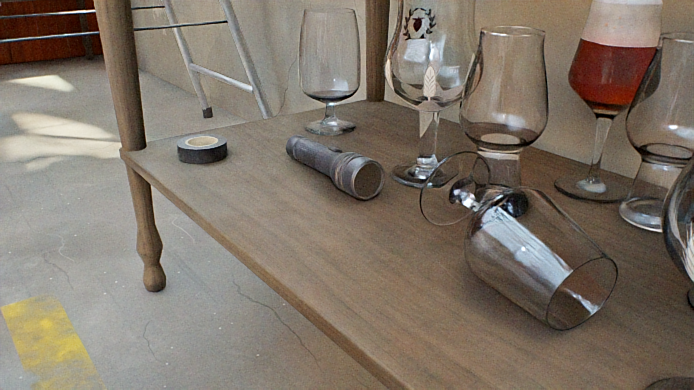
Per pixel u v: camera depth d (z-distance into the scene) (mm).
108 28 692
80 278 888
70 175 1269
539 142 885
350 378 690
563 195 636
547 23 825
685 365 384
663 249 527
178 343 748
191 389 672
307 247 528
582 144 827
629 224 572
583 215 590
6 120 1644
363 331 416
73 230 1032
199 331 770
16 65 2339
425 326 421
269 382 683
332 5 1209
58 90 1963
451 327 420
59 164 1329
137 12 2153
